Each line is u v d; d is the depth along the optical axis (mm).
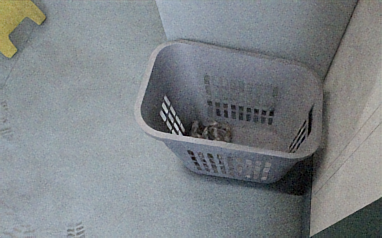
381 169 343
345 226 153
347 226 150
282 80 675
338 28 588
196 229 748
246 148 542
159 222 741
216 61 641
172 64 638
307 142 631
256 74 666
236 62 638
